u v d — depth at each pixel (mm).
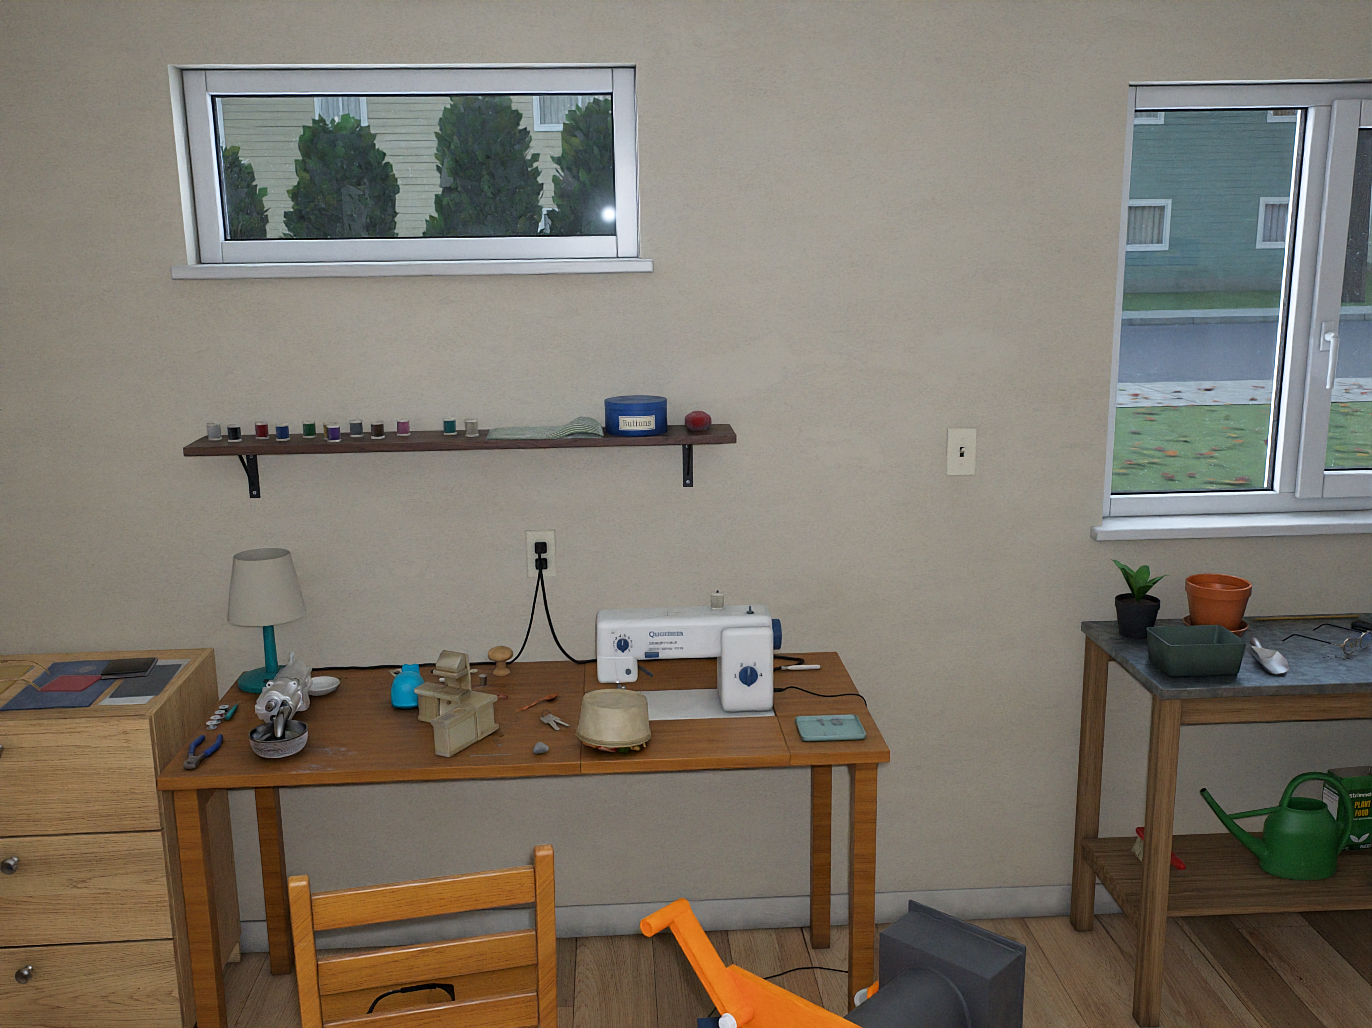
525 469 3030
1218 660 2765
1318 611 3230
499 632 3113
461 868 3242
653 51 2844
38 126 2802
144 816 2676
